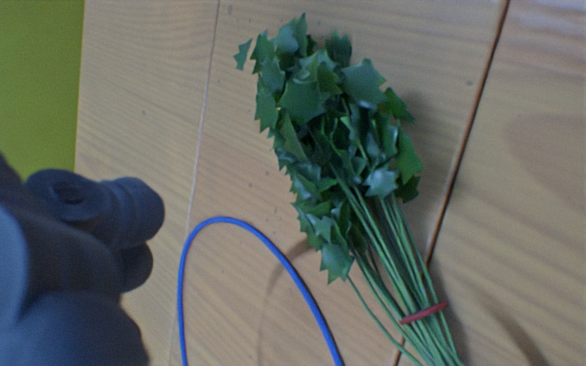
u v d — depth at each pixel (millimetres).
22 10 634
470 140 154
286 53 187
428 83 162
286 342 223
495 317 152
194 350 280
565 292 137
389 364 182
